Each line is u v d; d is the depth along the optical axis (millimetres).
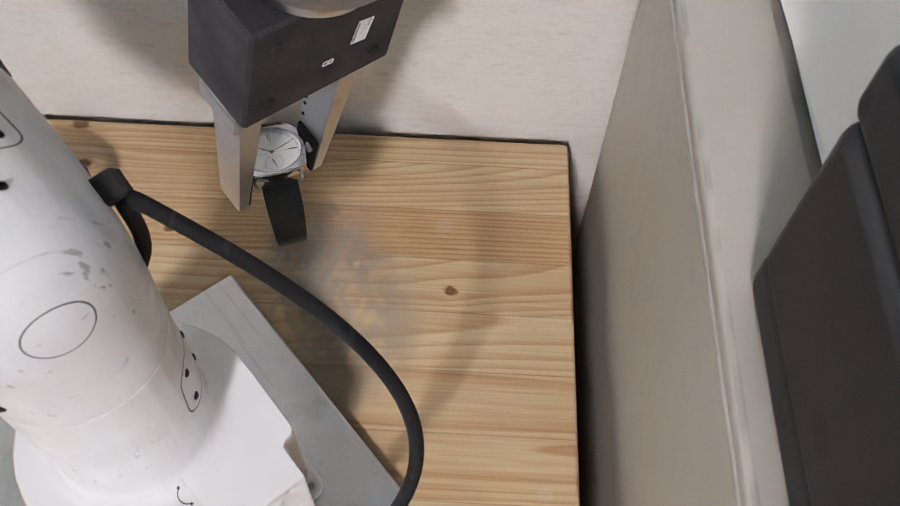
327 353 571
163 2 592
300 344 574
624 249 554
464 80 641
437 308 592
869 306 242
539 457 535
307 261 609
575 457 536
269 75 355
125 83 662
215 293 585
